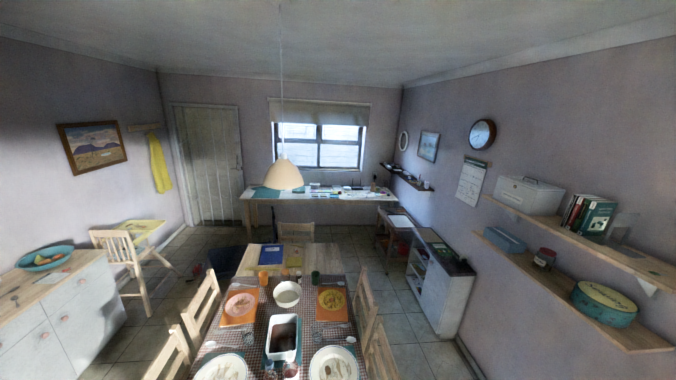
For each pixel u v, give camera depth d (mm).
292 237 2403
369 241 3731
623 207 1036
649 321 952
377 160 3838
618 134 1056
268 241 3577
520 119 1548
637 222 991
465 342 2047
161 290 2548
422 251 2632
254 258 2018
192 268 2910
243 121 3413
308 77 3260
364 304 1615
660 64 933
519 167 1550
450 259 2054
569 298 1087
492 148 1781
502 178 1450
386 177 3962
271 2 943
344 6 980
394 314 2409
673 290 757
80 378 1717
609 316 947
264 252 2100
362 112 3527
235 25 1295
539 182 1359
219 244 3433
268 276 1814
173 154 3474
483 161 1860
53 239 1872
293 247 2207
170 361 1862
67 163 1971
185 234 3641
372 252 3445
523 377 1497
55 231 1886
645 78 974
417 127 3024
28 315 1364
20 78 1642
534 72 1457
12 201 1609
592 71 1157
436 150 2541
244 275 1811
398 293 2692
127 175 2626
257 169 3684
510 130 1624
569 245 1247
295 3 977
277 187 1110
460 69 2112
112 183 2427
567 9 898
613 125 1074
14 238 1623
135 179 2748
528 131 1491
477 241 1922
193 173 3767
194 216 3852
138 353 1907
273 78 3249
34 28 1583
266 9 1055
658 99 937
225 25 1304
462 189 2107
